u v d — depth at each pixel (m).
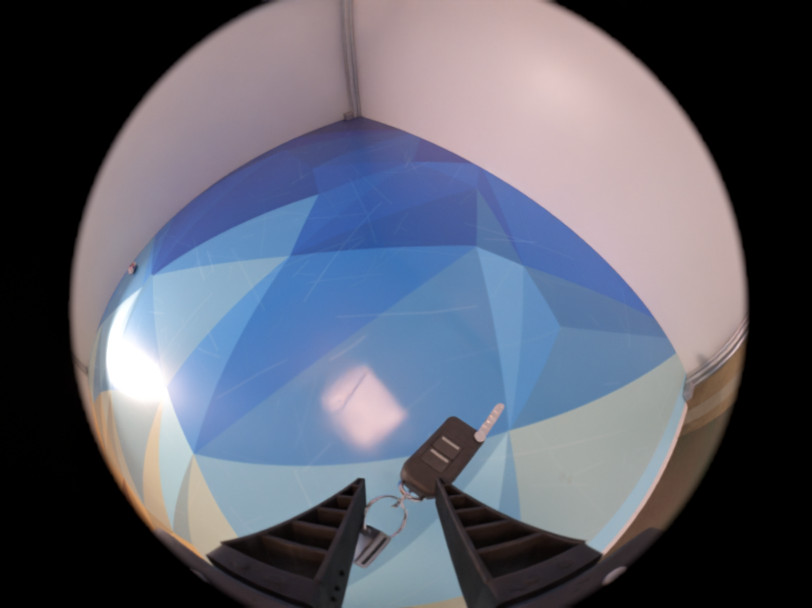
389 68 0.453
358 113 0.692
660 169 0.167
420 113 0.520
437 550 0.181
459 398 0.273
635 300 0.334
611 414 0.246
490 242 0.386
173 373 0.273
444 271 0.357
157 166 0.323
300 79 0.472
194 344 0.300
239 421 0.251
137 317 0.323
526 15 0.101
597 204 0.328
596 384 0.269
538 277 0.354
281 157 0.573
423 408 0.268
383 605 0.123
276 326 0.317
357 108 0.674
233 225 0.430
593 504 0.183
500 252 0.376
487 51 0.255
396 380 0.284
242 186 0.512
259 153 0.600
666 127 0.089
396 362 0.295
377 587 0.146
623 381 0.266
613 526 0.145
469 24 0.207
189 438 0.226
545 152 0.352
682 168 0.114
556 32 0.105
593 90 0.175
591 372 0.278
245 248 0.393
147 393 0.245
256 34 0.185
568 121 0.266
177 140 0.327
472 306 0.330
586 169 0.304
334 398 0.273
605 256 0.372
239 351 0.298
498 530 0.057
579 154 0.296
